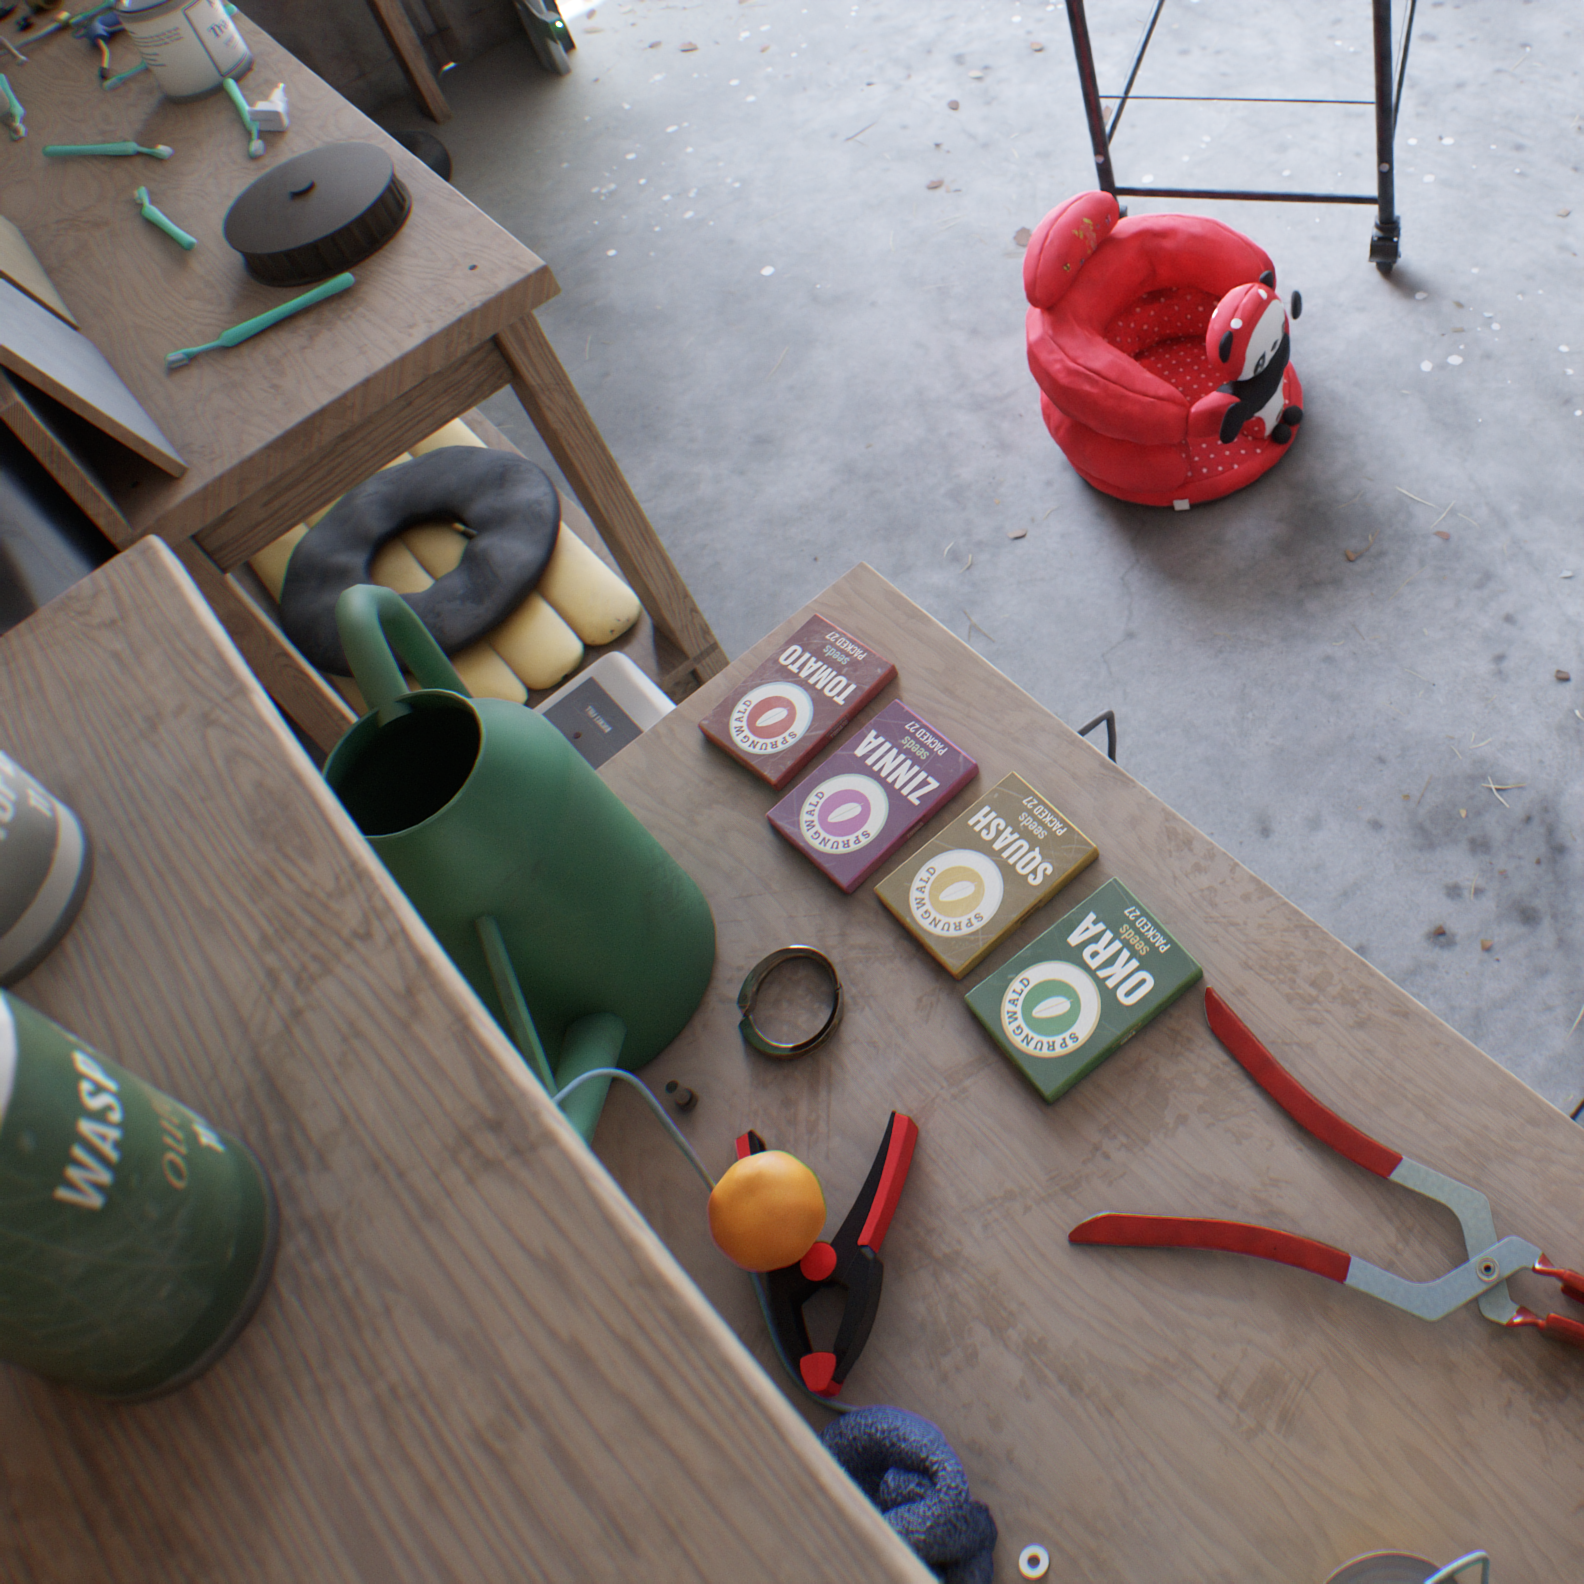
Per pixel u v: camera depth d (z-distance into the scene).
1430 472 2.270
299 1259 0.323
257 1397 0.302
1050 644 2.119
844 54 3.241
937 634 1.063
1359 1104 0.815
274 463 1.254
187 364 1.328
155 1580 0.274
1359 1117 0.811
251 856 0.399
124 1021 0.367
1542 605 2.086
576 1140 0.346
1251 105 2.959
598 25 3.451
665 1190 0.813
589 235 2.886
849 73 3.186
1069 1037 0.844
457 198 1.461
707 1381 0.301
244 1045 0.361
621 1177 0.819
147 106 1.676
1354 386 2.407
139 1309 0.284
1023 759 0.987
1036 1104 0.831
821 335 2.614
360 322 1.341
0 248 1.371
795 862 0.949
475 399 1.430
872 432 2.439
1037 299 2.141
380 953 0.376
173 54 1.618
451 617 1.784
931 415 2.453
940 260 2.722
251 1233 0.317
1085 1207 0.791
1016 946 0.898
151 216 1.483
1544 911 1.782
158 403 1.294
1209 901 0.907
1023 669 2.094
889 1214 0.789
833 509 2.332
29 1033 0.270
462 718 0.816
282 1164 0.339
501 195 3.014
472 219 1.433
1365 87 2.966
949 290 2.662
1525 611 2.082
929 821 0.962
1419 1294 0.732
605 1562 0.278
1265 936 0.888
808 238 2.806
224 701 0.438
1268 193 2.544
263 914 0.386
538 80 3.311
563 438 1.499
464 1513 0.285
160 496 1.210
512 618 1.819
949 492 2.334
